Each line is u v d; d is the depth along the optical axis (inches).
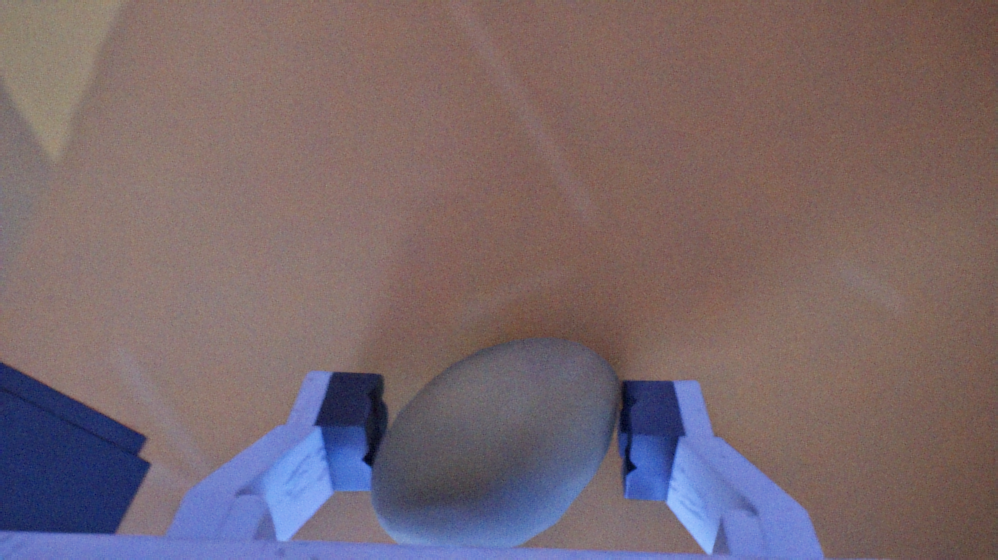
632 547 6.43
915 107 6.29
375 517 6.34
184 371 6.23
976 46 6.28
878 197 6.32
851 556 6.49
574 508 6.39
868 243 6.34
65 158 6.10
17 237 6.12
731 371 6.37
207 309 6.20
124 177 6.12
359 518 6.34
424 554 3.91
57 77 6.06
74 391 6.21
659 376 6.35
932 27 6.26
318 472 5.31
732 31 6.21
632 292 6.31
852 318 6.38
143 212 6.14
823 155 6.29
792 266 6.33
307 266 6.21
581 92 6.20
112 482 6.25
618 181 6.25
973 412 6.45
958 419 6.45
